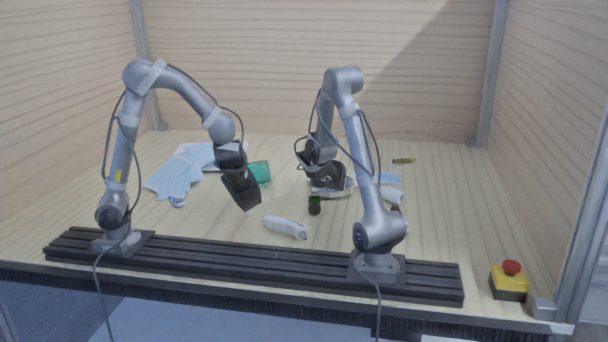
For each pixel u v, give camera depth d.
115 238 1.114
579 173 0.941
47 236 1.270
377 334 0.967
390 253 0.994
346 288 1.011
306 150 1.155
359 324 0.984
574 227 0.857
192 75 2.038
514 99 1.478
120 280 1.083
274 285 1.039
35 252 1.195
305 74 1.935
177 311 1.927
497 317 0.943
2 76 1.313
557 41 1.118
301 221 1.328
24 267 1.137
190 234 1.269
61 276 1.106
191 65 2.019
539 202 1.175
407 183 1.561
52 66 1.506
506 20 1.651
